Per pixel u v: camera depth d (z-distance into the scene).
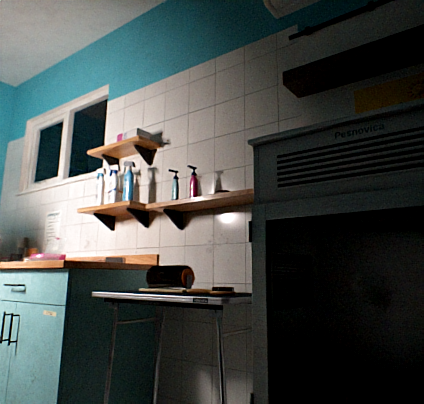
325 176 1.147
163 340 2.102
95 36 3.025
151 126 2.482
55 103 3.299
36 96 3.538
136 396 1.991
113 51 2.902
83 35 3.014
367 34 1.701
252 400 1.137
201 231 2.077
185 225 2.154
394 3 1.652
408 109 1.029
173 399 1.990
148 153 2.407
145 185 2.416
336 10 1.819
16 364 1.889
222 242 1.980
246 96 2.055
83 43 3.118
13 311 1.995
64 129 3.210
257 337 1.170
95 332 1.839
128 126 2.628
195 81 2.310
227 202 1.885
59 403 1.656
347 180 1.108
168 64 2.489
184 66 2.393
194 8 2.433
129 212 2.239
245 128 2.021
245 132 2.016
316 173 1.169
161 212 2.287
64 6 2.693
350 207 1.069
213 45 2.273
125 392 1.938
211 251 2.012
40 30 2.959
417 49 1.451
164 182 2.317
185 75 2.373
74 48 3.188
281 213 1.195
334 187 1.128
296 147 1.227
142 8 2.704
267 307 1.170
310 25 1.892
